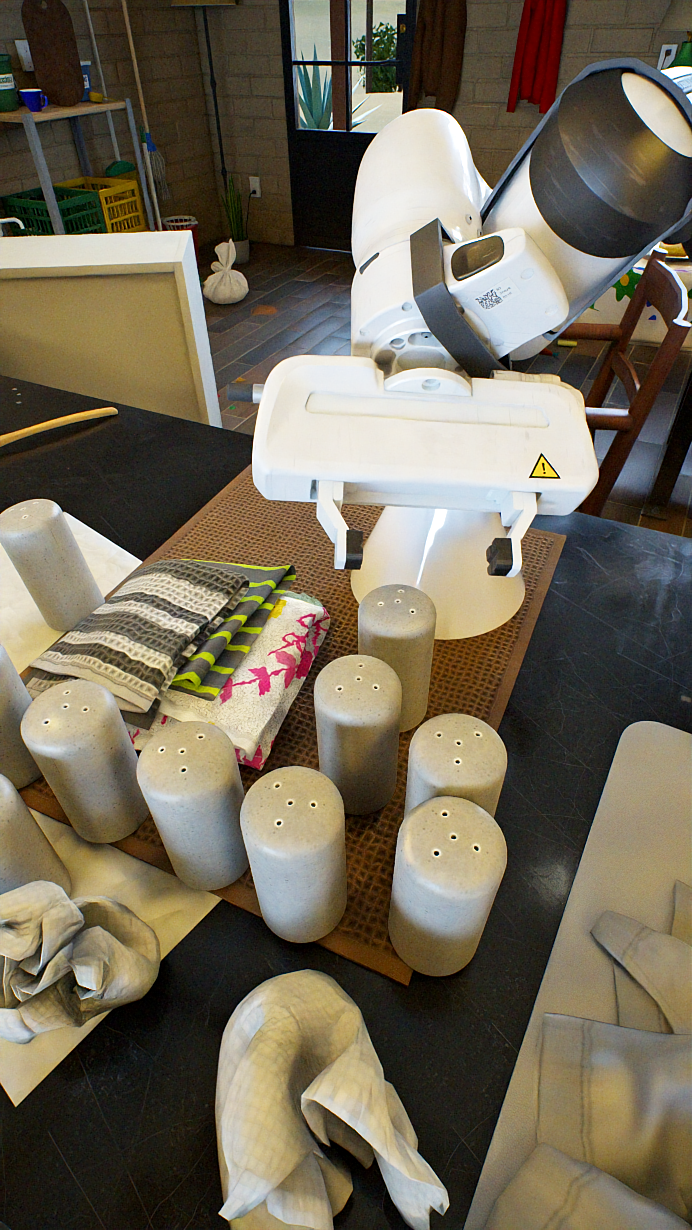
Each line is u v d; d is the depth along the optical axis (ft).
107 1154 0.910
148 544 1.946
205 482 2.197
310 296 13.030
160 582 1.554
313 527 1.979
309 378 1.240
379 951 1.086
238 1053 0.893
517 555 1.207
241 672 1.401
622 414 4.320
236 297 12.560
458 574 1.552
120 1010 1.039
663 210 1.245
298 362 1.231
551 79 11.443
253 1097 0.758
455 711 1.452
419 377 1.230
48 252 6.276
